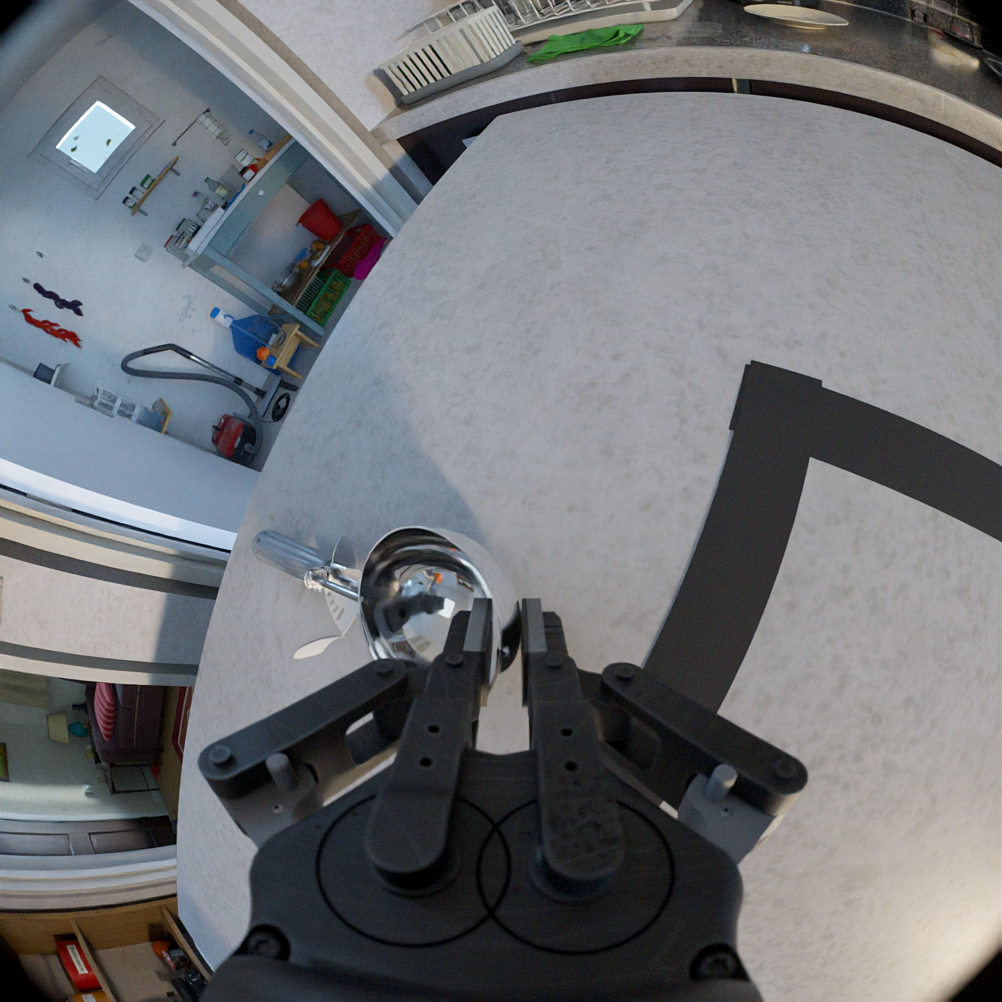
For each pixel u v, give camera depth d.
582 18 0.351
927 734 0.067
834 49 0.121
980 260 0.077
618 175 0.204
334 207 2.121
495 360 0.201
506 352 0.199
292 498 0.252
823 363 0.123
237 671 0.238
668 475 0.145
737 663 0.114
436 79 0.406
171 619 0.513
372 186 0.579
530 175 0.244
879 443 0.106
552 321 0.191
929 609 0.082
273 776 0.058
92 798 1.356
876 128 0.114
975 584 0.072
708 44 0.194
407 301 0.255
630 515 0.148
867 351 0.114
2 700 1.096
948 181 0.084
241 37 0.226
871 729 0.081
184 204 1.358
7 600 0.251
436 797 0.051
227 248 1.394
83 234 0.962
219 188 1.407
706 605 0.125
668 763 0.072
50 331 1.005
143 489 0.574
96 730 1.581
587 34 0.289
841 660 0.096
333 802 0.055
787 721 0.099
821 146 0.137
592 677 0.099
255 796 0.056
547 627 0.127
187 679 0.554
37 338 0.968
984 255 0.075
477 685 0.100
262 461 1.970
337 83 0.390
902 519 0.095
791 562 0.115
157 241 1.340
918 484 0.094
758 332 0.140
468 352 0.211
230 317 1.672
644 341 0.165
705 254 0.161
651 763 0.081
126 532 0.458
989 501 0.073
